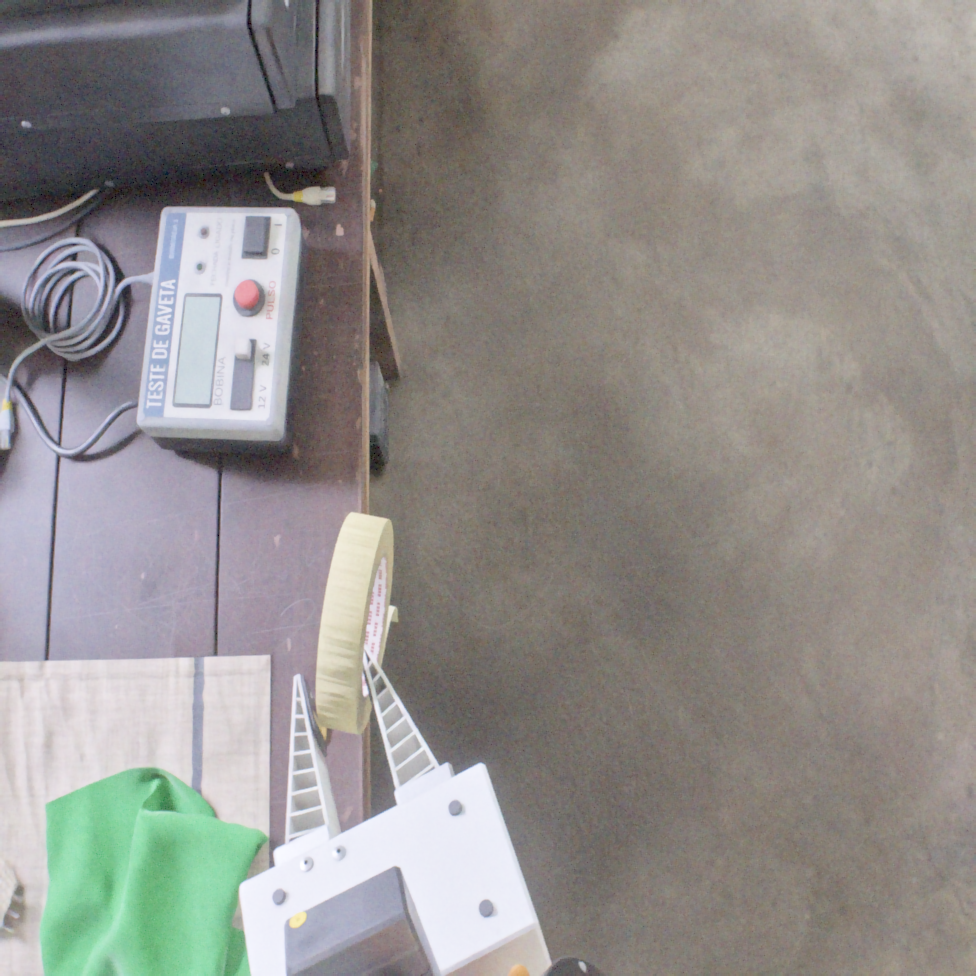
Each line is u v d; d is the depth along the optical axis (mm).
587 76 1749
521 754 1502
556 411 1616
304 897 391
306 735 468
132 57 629
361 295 780
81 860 675
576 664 1529
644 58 1756
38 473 753
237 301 703
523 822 1480
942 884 1449
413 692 1523
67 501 747
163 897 671
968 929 1434
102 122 692
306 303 779
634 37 1766
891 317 1646
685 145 1718
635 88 1743
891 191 1697
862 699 1512
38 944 677
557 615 1546
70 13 610
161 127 728
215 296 714
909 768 1488
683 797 1485
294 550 737
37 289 777
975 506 1574
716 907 1450
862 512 1575
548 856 1469
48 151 739
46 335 759
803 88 1742
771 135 1721
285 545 738
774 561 1560
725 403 1616
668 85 1744
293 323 741
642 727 1508
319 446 754
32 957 675
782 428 1606
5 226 798
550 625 1543
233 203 795
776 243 1676
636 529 1573
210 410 696
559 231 1684
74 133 722
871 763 1491
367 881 305
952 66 1752
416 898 380
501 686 1524
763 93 1739
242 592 731
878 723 1503
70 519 744
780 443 1601
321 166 794
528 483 1591
